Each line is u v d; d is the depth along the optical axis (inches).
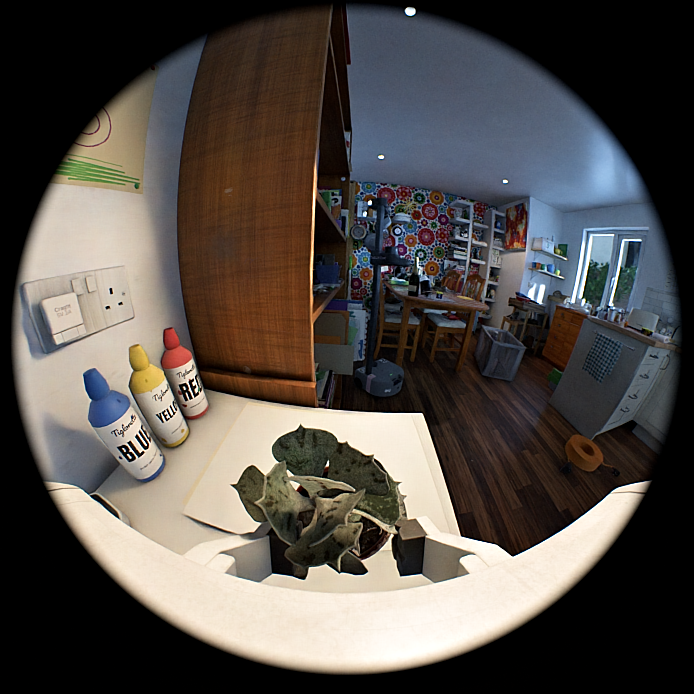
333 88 10.43
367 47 16.28
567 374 42.67
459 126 38.27
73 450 3.57
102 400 4.34
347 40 8.34
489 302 120.85
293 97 6.81
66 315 3.54
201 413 10.90
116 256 6.33
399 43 14.37
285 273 11.44
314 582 3.82
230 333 13.21
